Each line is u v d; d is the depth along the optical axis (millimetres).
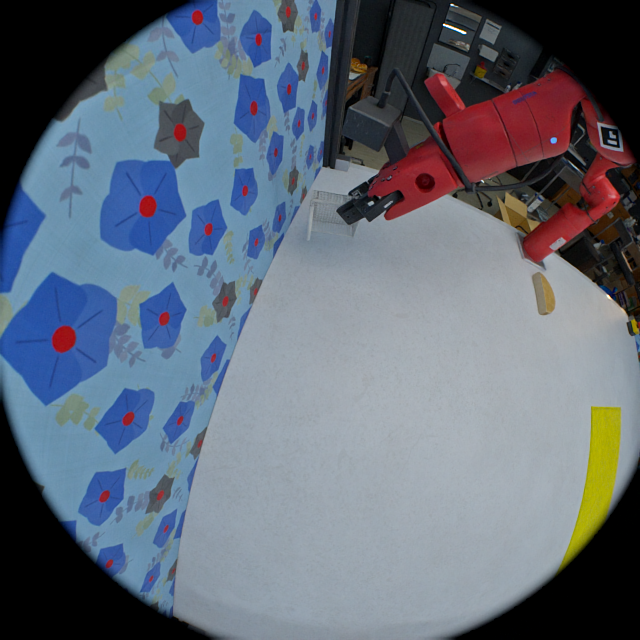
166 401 187
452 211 542
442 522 264
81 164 54
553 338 426
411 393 349
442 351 383
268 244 371
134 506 127
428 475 298
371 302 405
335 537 250
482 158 136
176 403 206
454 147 143
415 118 2404
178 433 215
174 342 188
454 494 285
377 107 163
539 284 461
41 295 54
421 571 224
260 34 111
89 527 63
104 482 96
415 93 2059
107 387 109
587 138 1282
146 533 136
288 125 267
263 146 231
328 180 529
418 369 366
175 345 190
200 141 134
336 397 336
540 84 67
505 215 1320
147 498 150
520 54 942
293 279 406
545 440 326
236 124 164
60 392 69
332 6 162
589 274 1767
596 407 359
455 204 558
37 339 53
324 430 316
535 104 79
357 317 391
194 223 170
